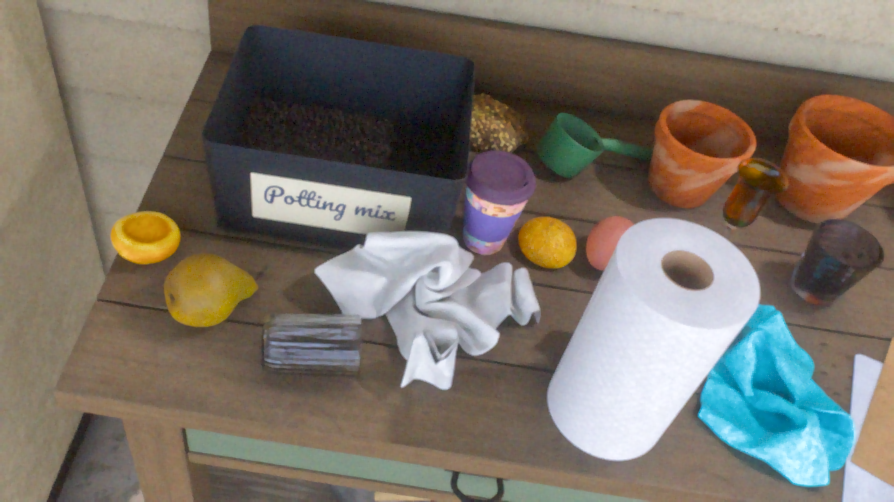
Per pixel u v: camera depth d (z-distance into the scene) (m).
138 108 1.361
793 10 1.083
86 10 1.215
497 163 0.926
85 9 1.214
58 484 1.582
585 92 1.186
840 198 1.029
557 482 0.815
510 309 0.891
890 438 0.861
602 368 0.730
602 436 0.786
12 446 1.293
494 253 0.987
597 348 0.727
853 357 0.934
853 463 0.836
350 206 0.903
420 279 0.872
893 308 0.993
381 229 0.927
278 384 0.832
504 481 0.922
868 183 0.991
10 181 1.146
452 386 0.852
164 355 0.841
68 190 1.356
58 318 1.400
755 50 1.142
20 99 1.138
